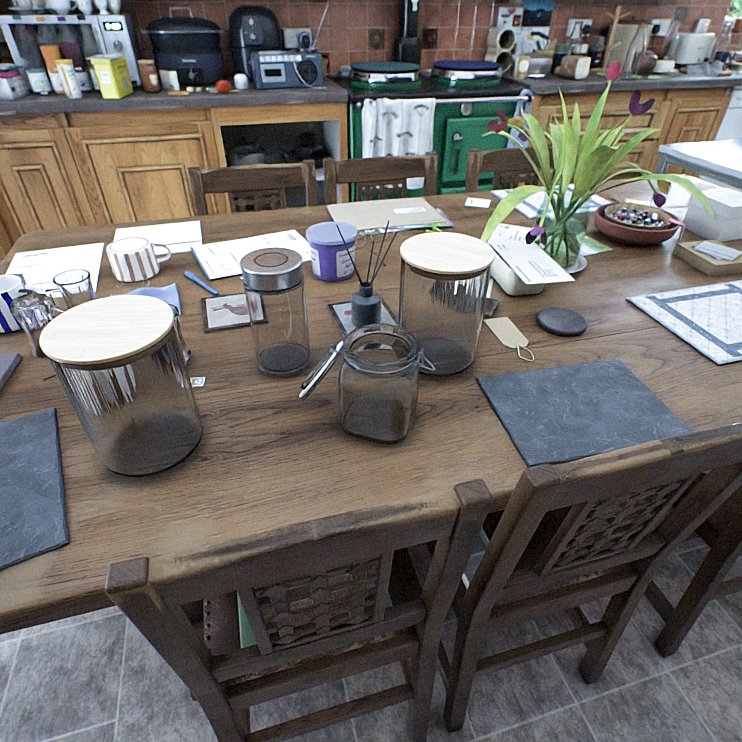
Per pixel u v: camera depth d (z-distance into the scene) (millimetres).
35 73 2147
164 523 637
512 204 1004
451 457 731
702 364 922
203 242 1345
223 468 710
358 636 736
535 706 1129
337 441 755
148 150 2320
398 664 1101
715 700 1142
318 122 3025
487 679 1172
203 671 645
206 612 854
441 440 759
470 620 822
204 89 2372
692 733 1090
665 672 1188
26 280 1158
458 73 2569
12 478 685
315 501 666
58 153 2224
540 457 726
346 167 1596
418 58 2862
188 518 643
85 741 1068
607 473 572
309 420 791
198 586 489
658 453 584
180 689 1149
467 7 2881
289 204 3276
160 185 2424
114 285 1144
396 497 673
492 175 2815
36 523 628
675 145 2328
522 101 2591
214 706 743
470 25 2941
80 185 2328
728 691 1157
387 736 1080
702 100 2964
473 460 727
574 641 1026
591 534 717
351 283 1165
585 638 1035
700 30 3307
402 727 1094
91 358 557
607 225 1347
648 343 976
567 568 799
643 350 957
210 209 2557
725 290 1145
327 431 772
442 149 2681
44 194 2310
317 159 2754
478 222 1482
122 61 2177
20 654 1206
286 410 810
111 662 1194
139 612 484
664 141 3061
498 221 999
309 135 3012
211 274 1180
